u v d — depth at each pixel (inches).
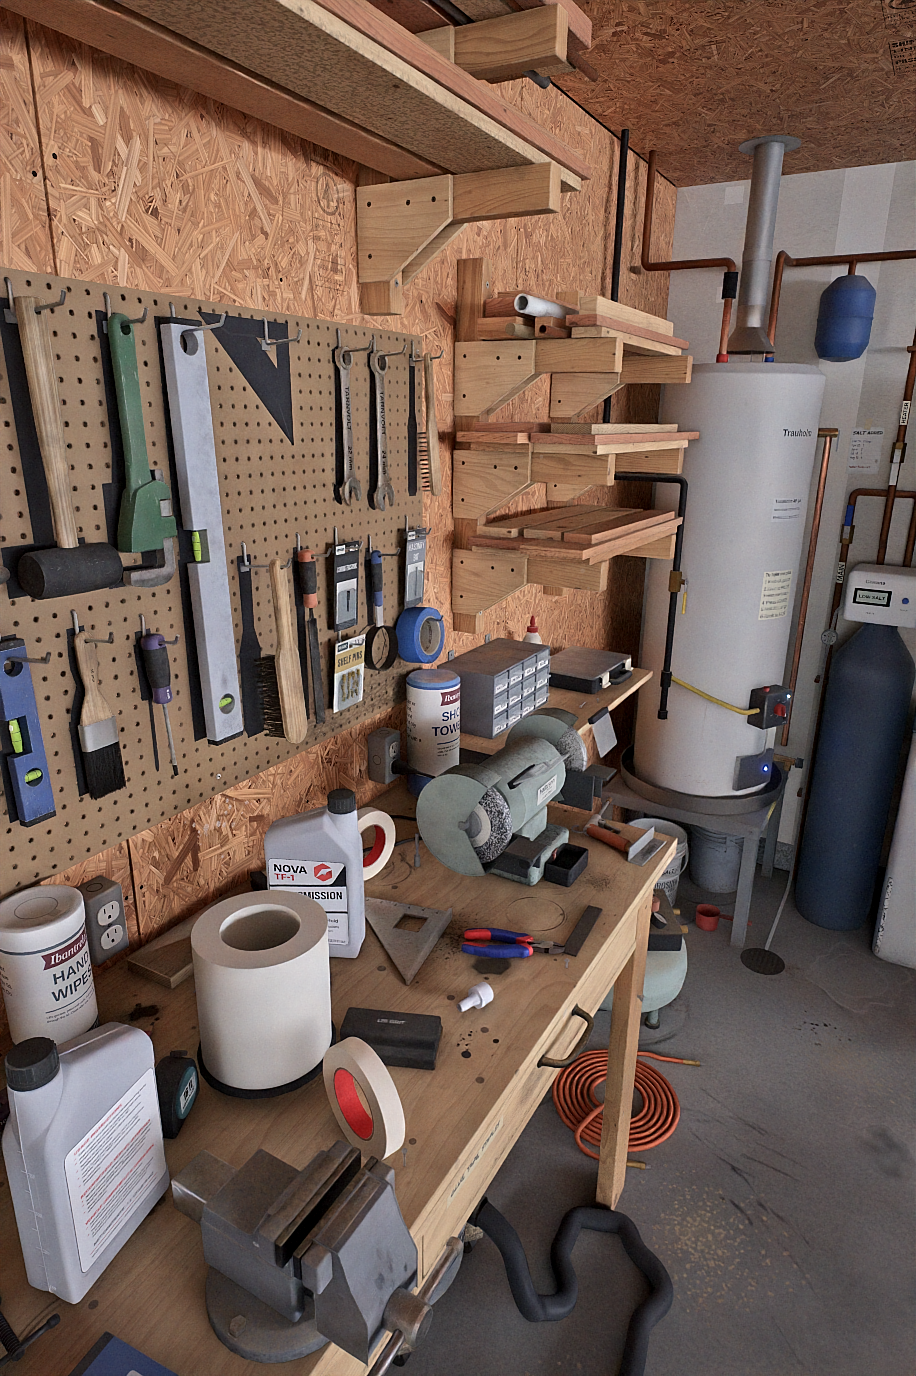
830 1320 63.91
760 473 94.49
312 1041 38.81
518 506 84.83
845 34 65.91
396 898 55.45
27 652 39.54
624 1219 69.94
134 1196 32.20
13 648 38.00
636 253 101.41
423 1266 37.66
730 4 61.46
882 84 75.53
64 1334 28.98
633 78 75.11
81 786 43.41
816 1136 80.35
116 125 40.05
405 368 62.20
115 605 43.40
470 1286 65.97
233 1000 36.49
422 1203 34.02
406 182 53.50
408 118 42.56
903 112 82.24
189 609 47.80
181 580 46.93
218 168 45.64
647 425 75.88
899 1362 61.13
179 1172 32.15
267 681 52.31
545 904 55.05
